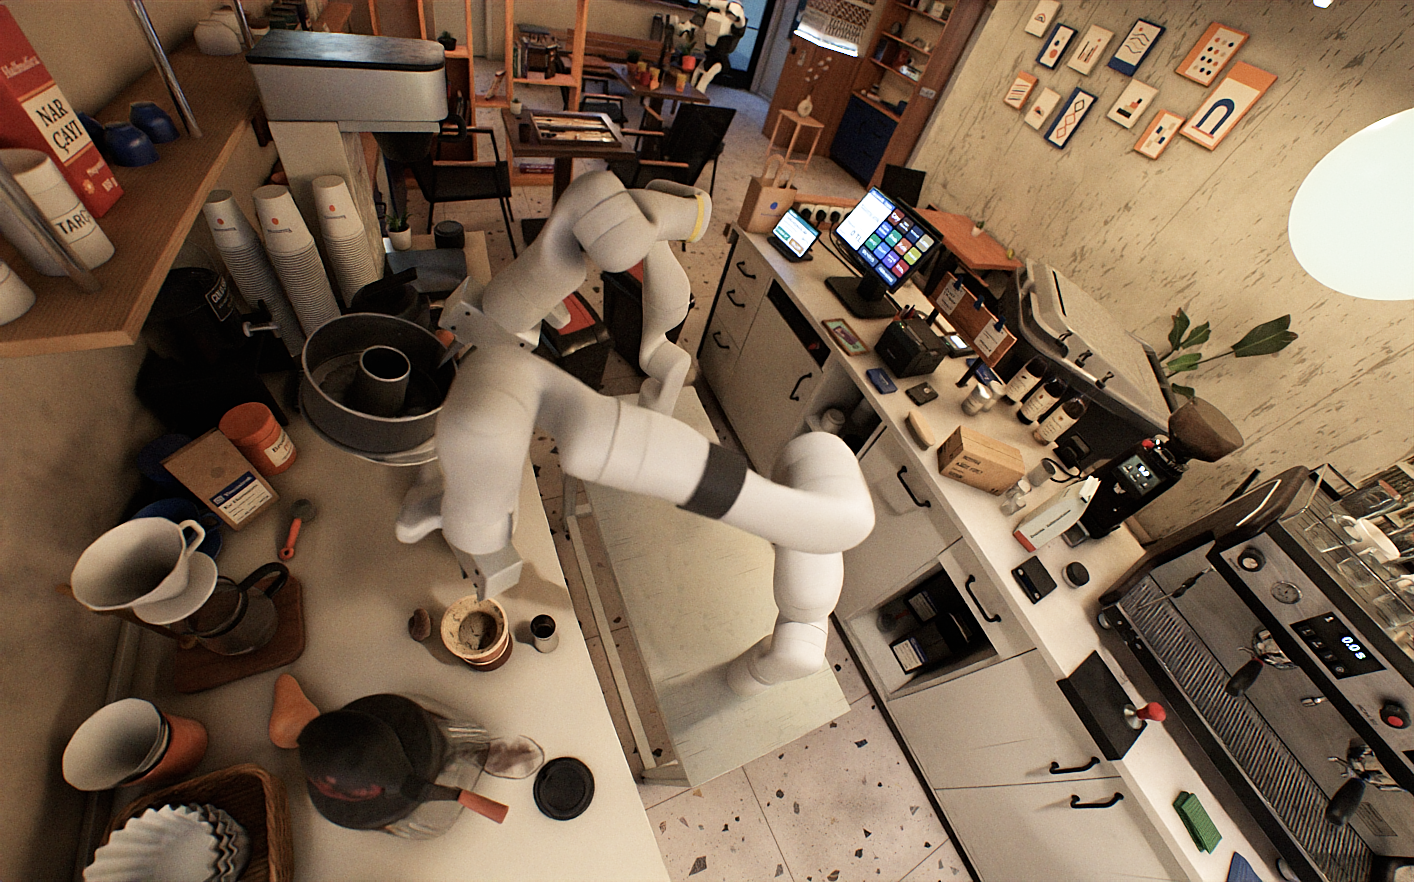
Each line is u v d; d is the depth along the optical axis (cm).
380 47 81.7
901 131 481.1
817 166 548.8
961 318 155.4
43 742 41.5
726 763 86.3
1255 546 79.2
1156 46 217.2
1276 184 189.2
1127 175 246.6
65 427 53.6
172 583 44.8
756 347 202.3
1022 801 115.1
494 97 300.3
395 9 242.6
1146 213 242.7
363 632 70.2
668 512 120.0
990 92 307.5
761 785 144.8
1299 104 175.4
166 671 57.3
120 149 55.7
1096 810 96.3
